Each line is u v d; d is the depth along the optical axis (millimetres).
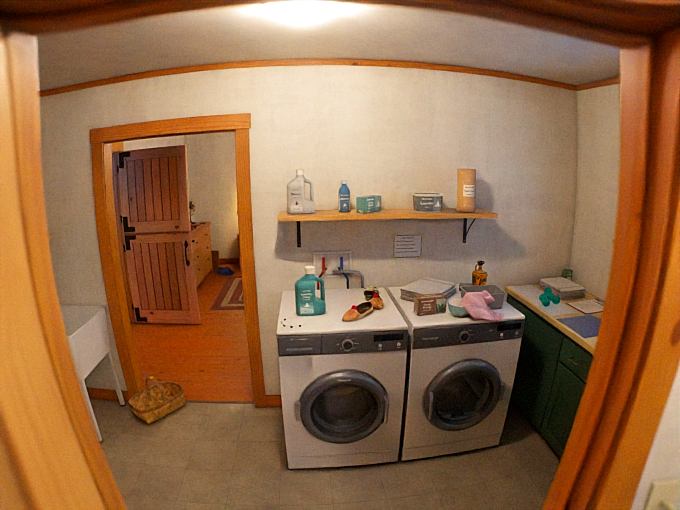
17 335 356
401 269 2761
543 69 2245
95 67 1953
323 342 2026
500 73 2480
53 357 476
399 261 2747
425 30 1758
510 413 2690
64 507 390
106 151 2432
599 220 2479
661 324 479
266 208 2588
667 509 612
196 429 2587
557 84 2523
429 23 1646
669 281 462
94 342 2388
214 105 2403
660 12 388
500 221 2744
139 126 2361
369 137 2538
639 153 487
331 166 2561
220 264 7165
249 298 2697
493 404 2175
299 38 1928
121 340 2691
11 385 333
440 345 2090
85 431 530
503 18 440
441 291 2370
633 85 489
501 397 2190
